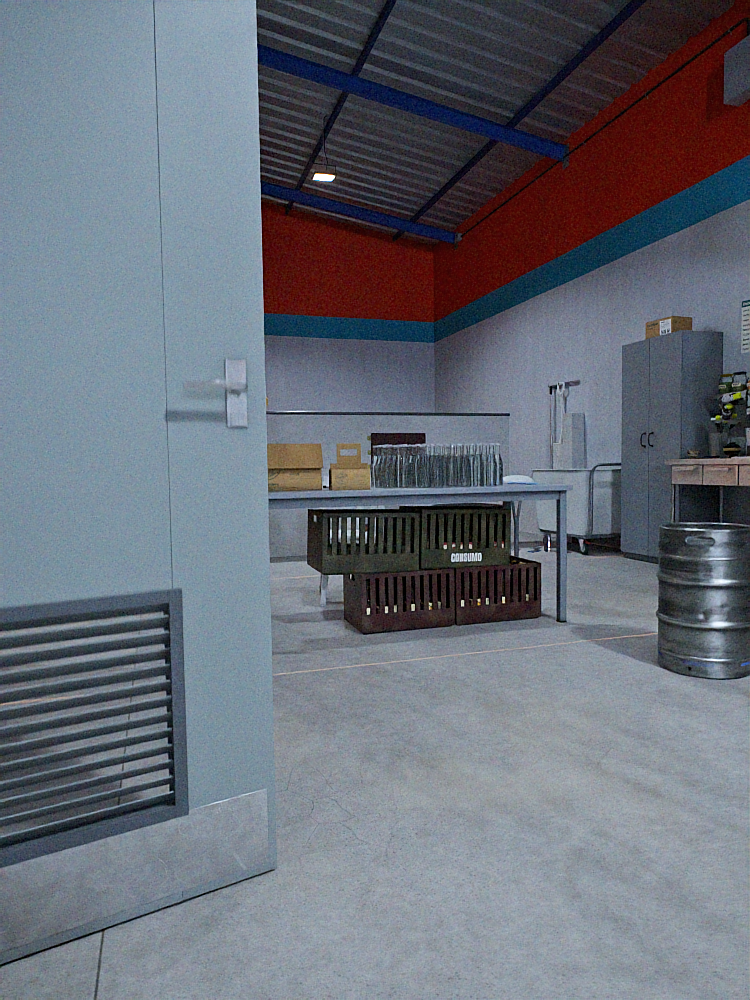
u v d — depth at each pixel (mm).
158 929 1292
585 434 7302
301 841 1587
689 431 5433
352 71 6740
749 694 2532
